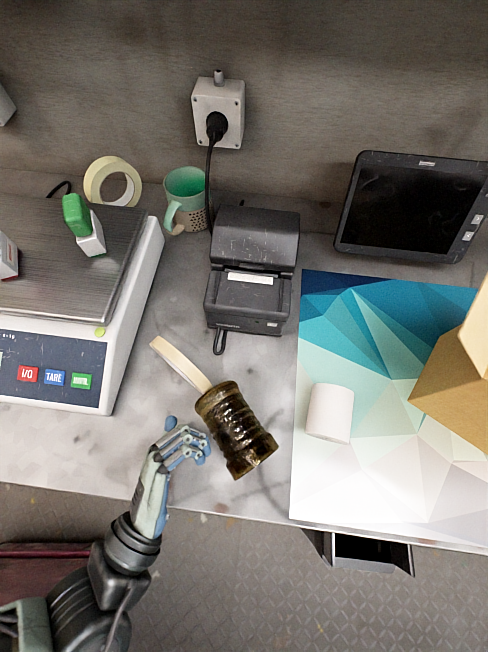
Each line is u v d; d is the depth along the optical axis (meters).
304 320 0.525
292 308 0.536
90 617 0.269
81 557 0.960
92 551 0.313
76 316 0.403
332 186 0.621
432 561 1.096
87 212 0.410
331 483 0.414
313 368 0.487
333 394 0.406
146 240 0.494
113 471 0.418
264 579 1.067
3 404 0.456
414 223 0.511
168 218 0.543
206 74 0.462
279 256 0.435
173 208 0.540
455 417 0.411
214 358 0.493
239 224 0.440
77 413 0.452
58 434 0.439
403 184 0.477
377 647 0.993
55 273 0.432
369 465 0.425
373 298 0.546
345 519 0.396
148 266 0.507
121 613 0.272
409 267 0.580
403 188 0.481
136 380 0.475
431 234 0.519
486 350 0.326
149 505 0.310
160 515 0.312
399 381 0.479
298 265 0.578
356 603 1.041
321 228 0.620
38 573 0.818
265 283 0.450
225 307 0.432
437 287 0.559
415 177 0.469
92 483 0.412
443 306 0.541
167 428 0.386
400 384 0.477
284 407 0.460
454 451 0.434
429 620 1.024
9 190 0.657
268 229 0.437
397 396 0.468
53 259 0.443
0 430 0.440
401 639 1.002
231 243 0.437
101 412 0.414
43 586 0.741
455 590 1.060
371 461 0.427
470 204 0.484
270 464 0.425
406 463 0.427
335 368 0.487
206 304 0.434
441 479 0.418
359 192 0.491
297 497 0.406
